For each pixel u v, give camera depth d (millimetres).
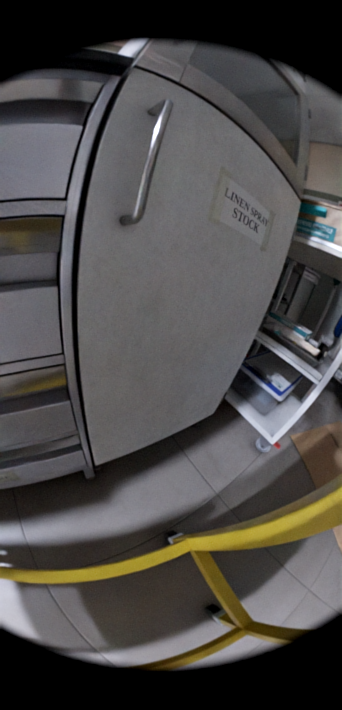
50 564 200
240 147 134
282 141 176
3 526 230
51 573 118
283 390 604
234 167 155
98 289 181
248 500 463
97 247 154
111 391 282
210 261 239
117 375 269
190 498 464
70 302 172
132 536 338
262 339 567
